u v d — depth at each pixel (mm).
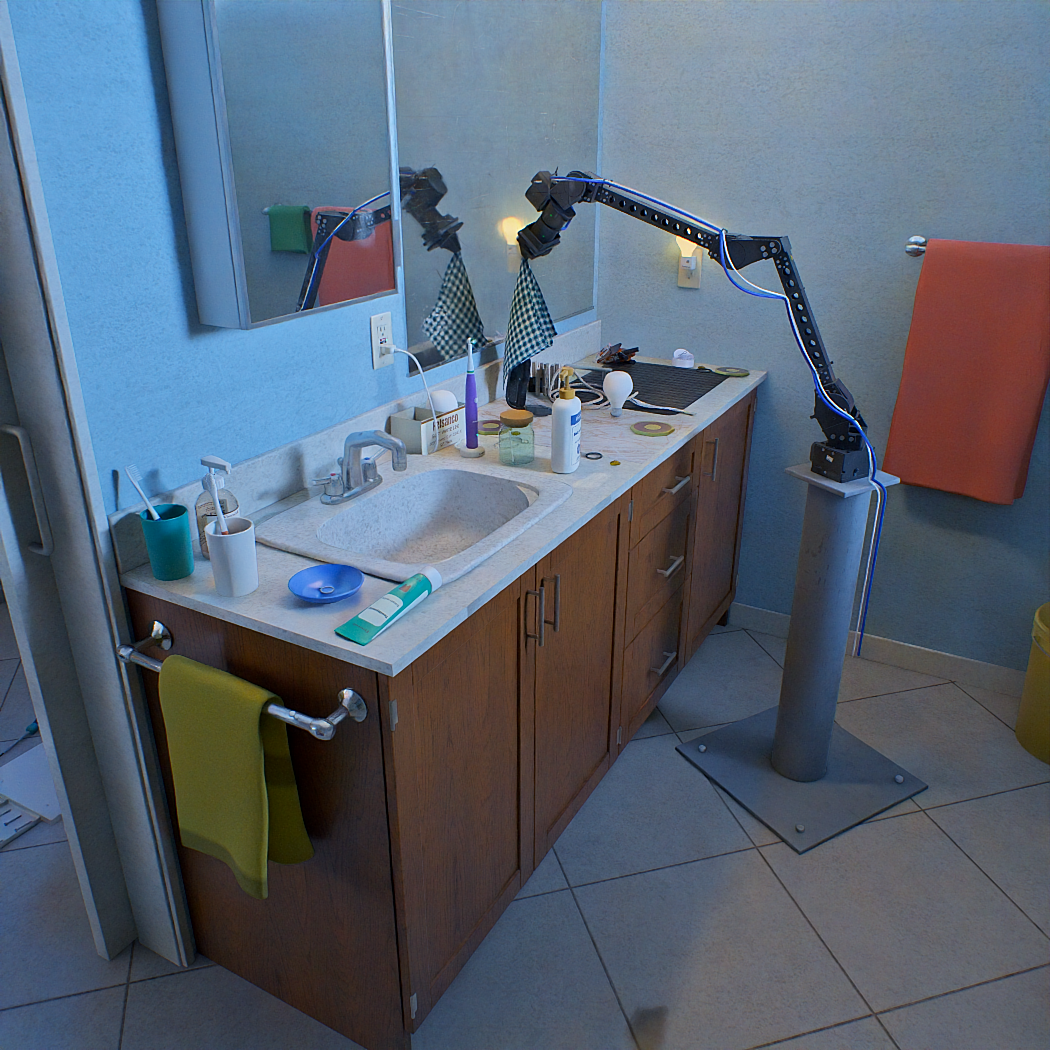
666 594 2322
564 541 1699
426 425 1983
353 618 1319
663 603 2315
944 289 2295
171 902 1732
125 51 1317
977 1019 1695
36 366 1339
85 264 1329
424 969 1539
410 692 1324
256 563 1422
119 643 1502
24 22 1184
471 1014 1706
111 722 1593
